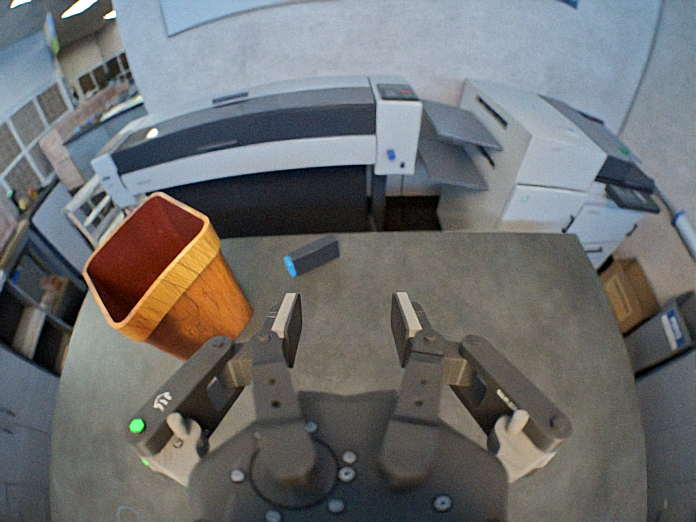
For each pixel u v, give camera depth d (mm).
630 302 1063
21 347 621
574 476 341
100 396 472
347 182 1175
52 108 1901
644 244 1112
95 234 1134
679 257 788
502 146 846
